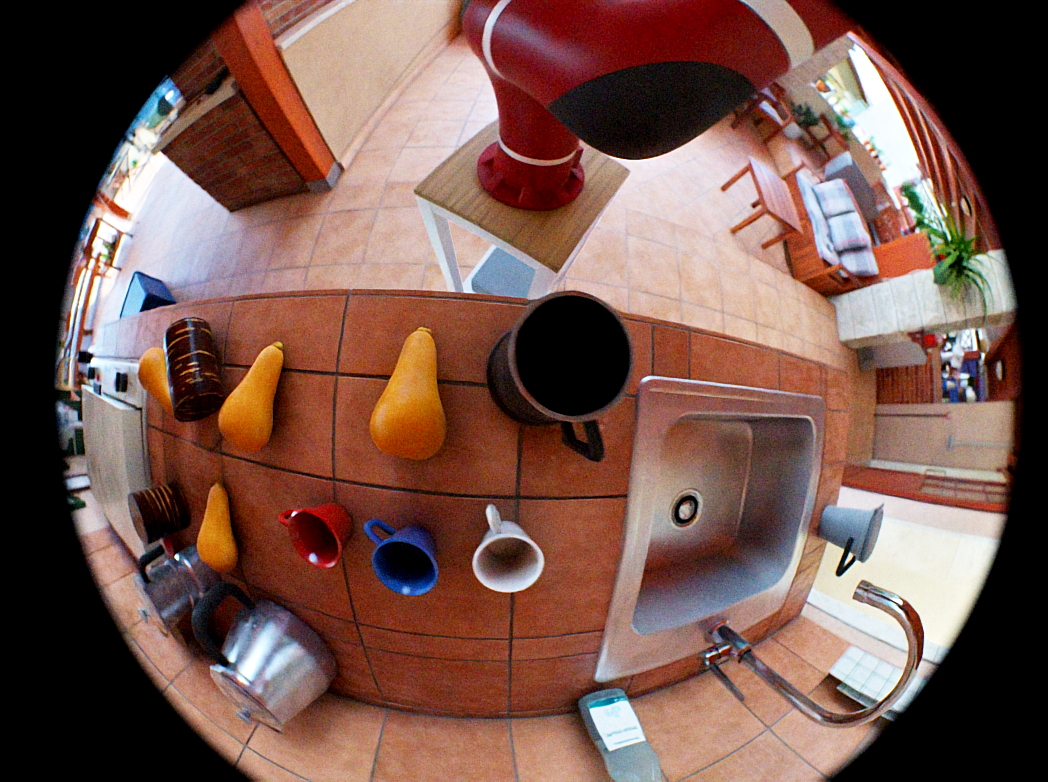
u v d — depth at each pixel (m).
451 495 0.267
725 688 0.259
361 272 1.079
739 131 2.024
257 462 0.226
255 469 0.223
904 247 0.837
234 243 0.918
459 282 0.878
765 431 0.482
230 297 0.220
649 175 1.688
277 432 0.233
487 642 0.262
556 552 0.281
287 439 0.235
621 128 0.143
